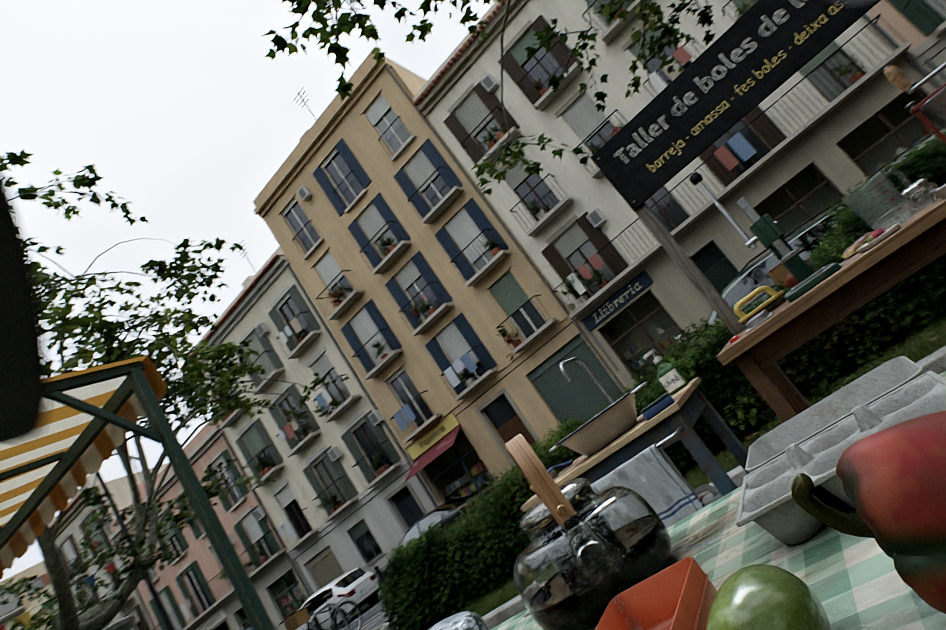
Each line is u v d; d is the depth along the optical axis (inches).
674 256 81.91
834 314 59.15
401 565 223.30
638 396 192.12
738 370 160.23
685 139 79.84
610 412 71.84
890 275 56.86
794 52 73.45
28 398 2.07
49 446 132.04
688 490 61.81
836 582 12.59
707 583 14.99
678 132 80.19
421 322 879.80
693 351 179.34
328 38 338.06
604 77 334.19
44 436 125.30
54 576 380.94
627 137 83.33
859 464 9.20
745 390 157.65
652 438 66.38
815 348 154.32
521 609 161.50
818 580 13.14
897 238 54.08
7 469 128.62
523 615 27.46
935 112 57.88
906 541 8.49
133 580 435.54
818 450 17.73
